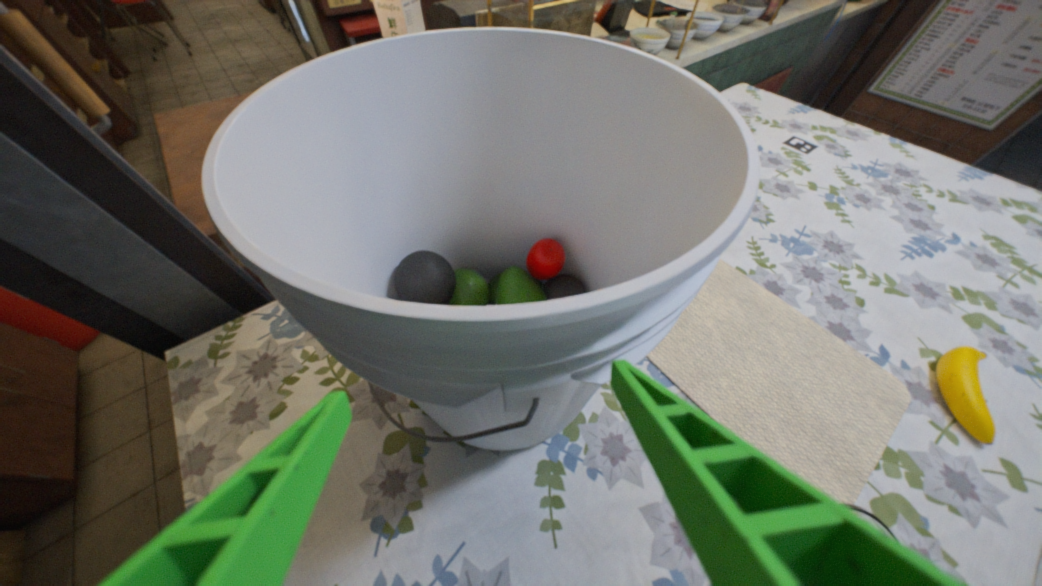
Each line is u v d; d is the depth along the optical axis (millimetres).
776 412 427
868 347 492
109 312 427
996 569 337
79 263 379
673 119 249
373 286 344
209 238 474
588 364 149
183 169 592
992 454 404
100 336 1355
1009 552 346
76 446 1100
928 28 1957
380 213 337
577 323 127
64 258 368
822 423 419
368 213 321
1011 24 1750
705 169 217
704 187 215
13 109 287
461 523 353
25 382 1009
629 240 341
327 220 266
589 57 281
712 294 542
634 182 311
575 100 312
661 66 245
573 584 325
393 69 278
